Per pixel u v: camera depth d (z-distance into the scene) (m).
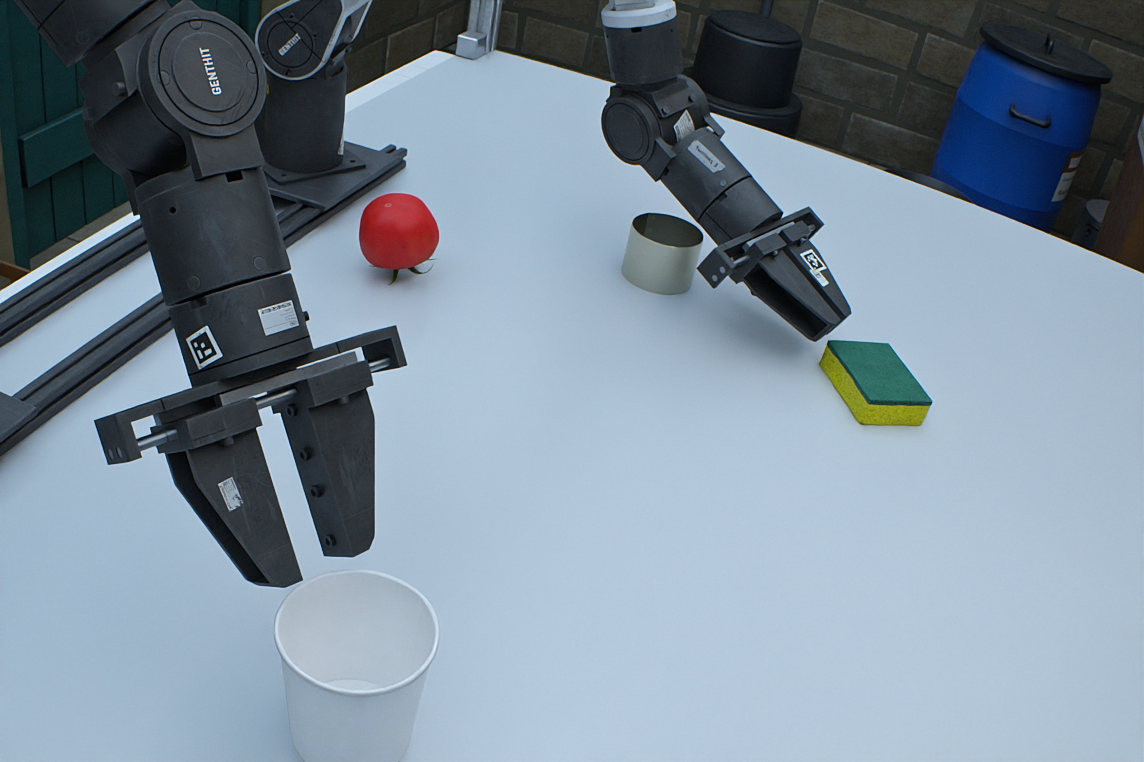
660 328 0.854
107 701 0.534
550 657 0.589
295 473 0.677
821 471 0.741
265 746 0.526
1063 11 2.768
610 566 0.647
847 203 1.099
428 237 0.828
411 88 1.188
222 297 0.452
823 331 0.811
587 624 0.610
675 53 0.801
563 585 0.631
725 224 0.819
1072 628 0.652
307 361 0.490
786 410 0.791
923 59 3.053
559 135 1.130
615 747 0.549
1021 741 0.577
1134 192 2.169
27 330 0.763
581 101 1.218
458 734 0.545
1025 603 0.664
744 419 0.775
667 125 0.826
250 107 0.449
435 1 3.401
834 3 3.081
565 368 0.796
